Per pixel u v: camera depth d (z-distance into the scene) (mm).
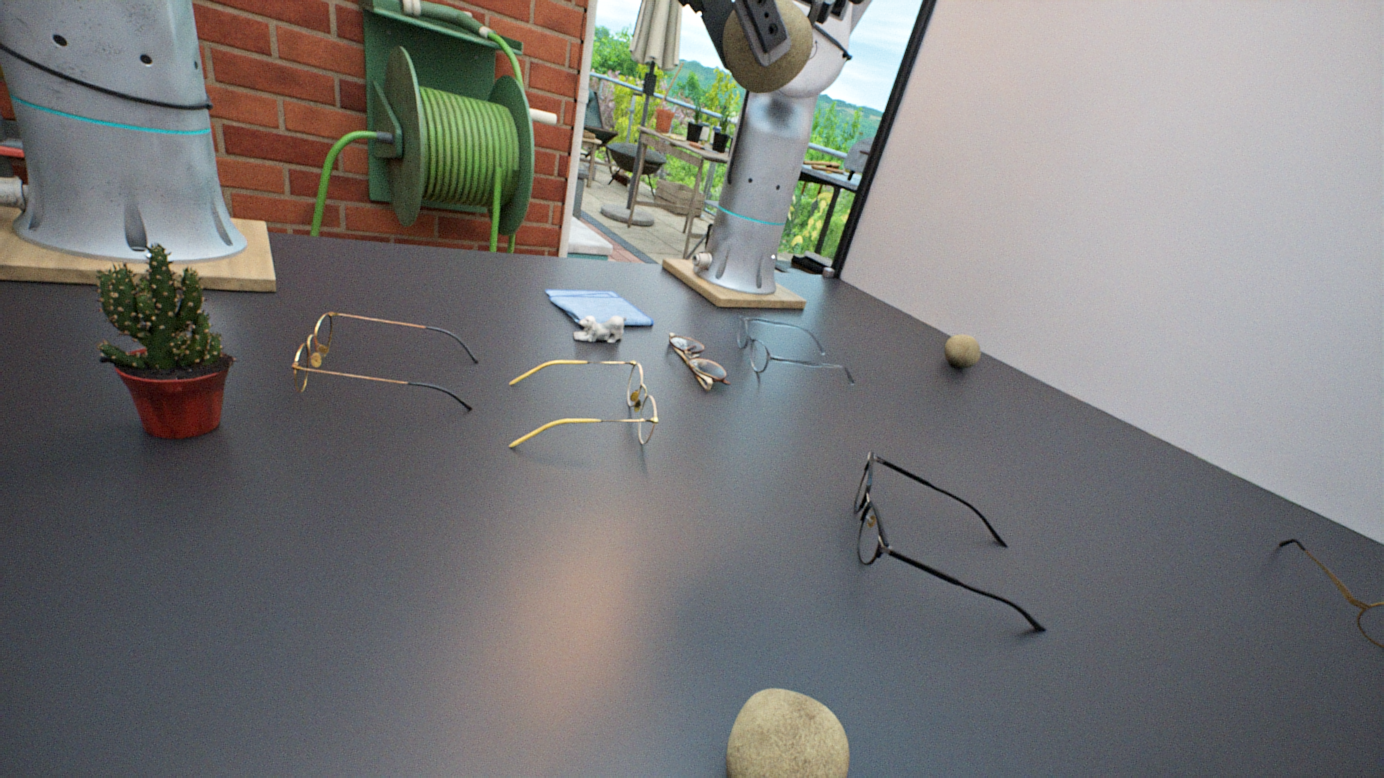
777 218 1049
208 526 393
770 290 1104
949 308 1205
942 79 1201
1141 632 520
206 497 413
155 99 611
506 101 1575
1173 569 620
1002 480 701
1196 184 902
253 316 632
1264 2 850
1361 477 798
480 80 1714
